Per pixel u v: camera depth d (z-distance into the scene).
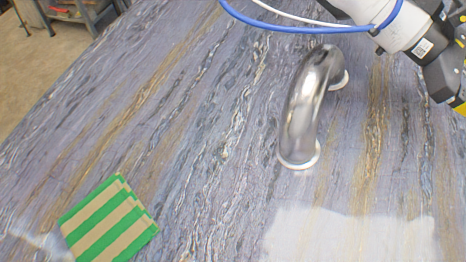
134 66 0.516
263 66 0.531
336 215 0.308
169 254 0.251
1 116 1.201
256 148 0.389
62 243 0.227
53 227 0.240
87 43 1.865
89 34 1.956
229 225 0.292
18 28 1.972
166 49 0.563
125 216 0.277
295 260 0.261
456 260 0.248
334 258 0.263
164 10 0.683
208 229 0.285
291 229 0.293
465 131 0.402
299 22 0.645
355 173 0.357
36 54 1.714
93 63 0.514
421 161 0.367
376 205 0.317
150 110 0.432
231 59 0.545
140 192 0.313
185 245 0.264
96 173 0.323
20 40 1.835
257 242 0.277
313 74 0.369
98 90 0.456
